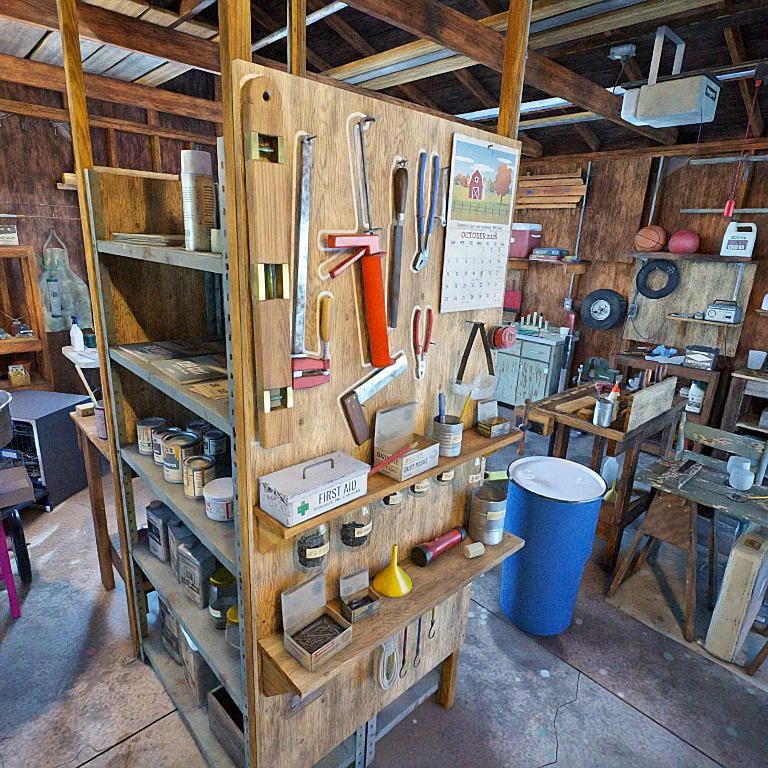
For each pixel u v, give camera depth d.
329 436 1.080
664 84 2.255
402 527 1.339
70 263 4.097
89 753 1.621
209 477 1.398
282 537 0.936
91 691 1.836
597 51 2.541
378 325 1.035
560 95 2.831
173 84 4.296
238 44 0.779
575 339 4.825
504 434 1.407
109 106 4.021
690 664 2.078
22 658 1.961
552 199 4.649
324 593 1.123
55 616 2.177
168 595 1.596
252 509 0.987
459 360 1.334
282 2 3.843
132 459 1.621
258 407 0.907
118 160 4.153
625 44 2.428
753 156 3.599
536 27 2.294
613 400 2.328
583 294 4.855
